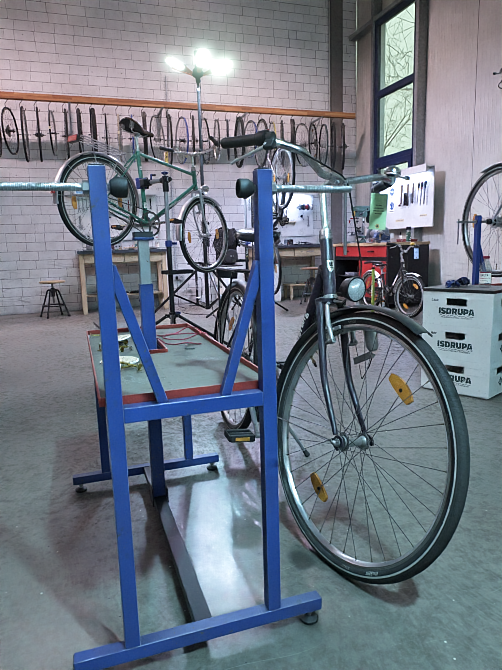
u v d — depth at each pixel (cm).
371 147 798.3
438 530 111.8
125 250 711.5
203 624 112.0
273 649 112.4
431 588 130.6
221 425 254.4
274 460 110.0
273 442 109.3
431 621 119.3
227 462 210.5
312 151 843.3
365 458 210.6
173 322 390.1
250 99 797.9
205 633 110.9
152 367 98.9
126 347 156.8
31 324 630.6
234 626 113.0
